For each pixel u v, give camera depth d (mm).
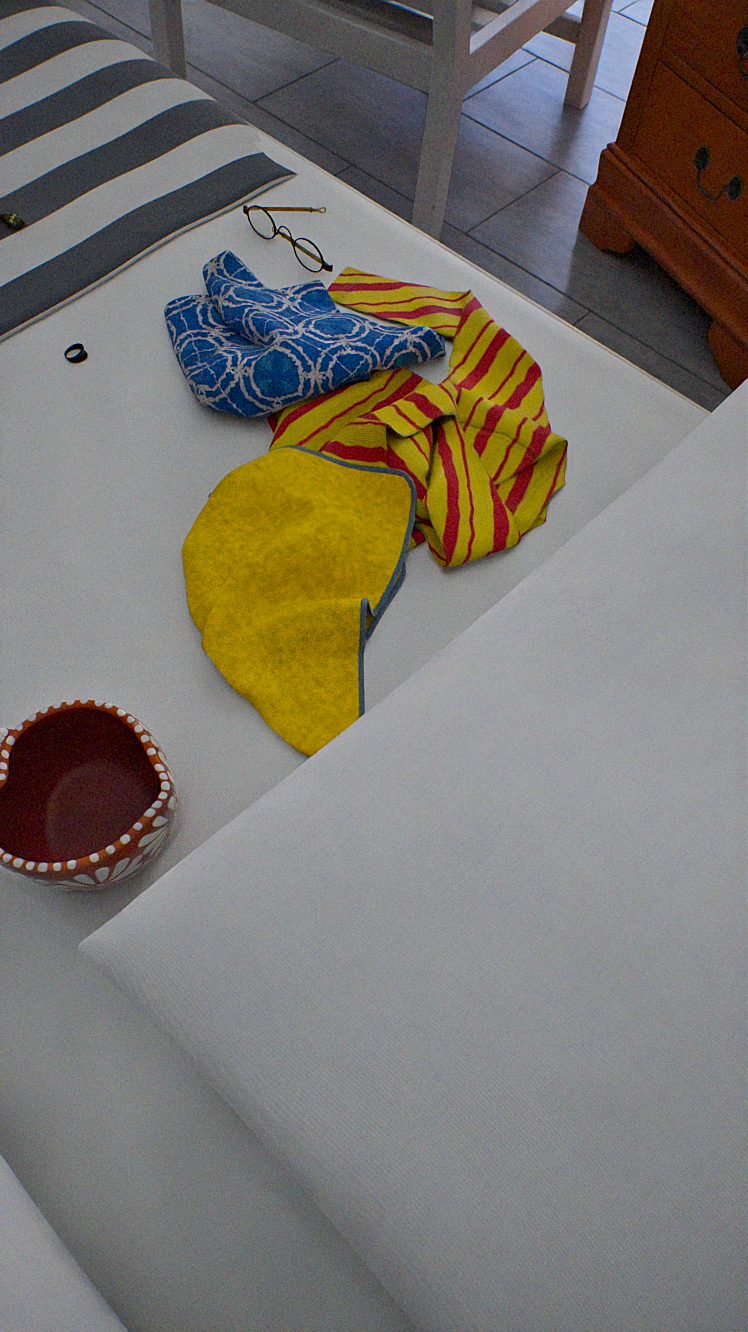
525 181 1719
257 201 854
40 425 698
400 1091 377
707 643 476
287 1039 398
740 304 1372
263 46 1931
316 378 683
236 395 680
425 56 1380
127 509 661
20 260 790
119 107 910
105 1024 484
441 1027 382
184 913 429
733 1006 372
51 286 774
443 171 1488
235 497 638
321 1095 386
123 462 683
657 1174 354
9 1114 460
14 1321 344
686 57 1300
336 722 575
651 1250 347
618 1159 356
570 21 1743
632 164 1476
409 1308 368
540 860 407
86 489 668
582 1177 356
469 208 1670
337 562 621
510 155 1760
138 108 908
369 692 591
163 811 480
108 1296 424
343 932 408
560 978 381
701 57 1276
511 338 745
